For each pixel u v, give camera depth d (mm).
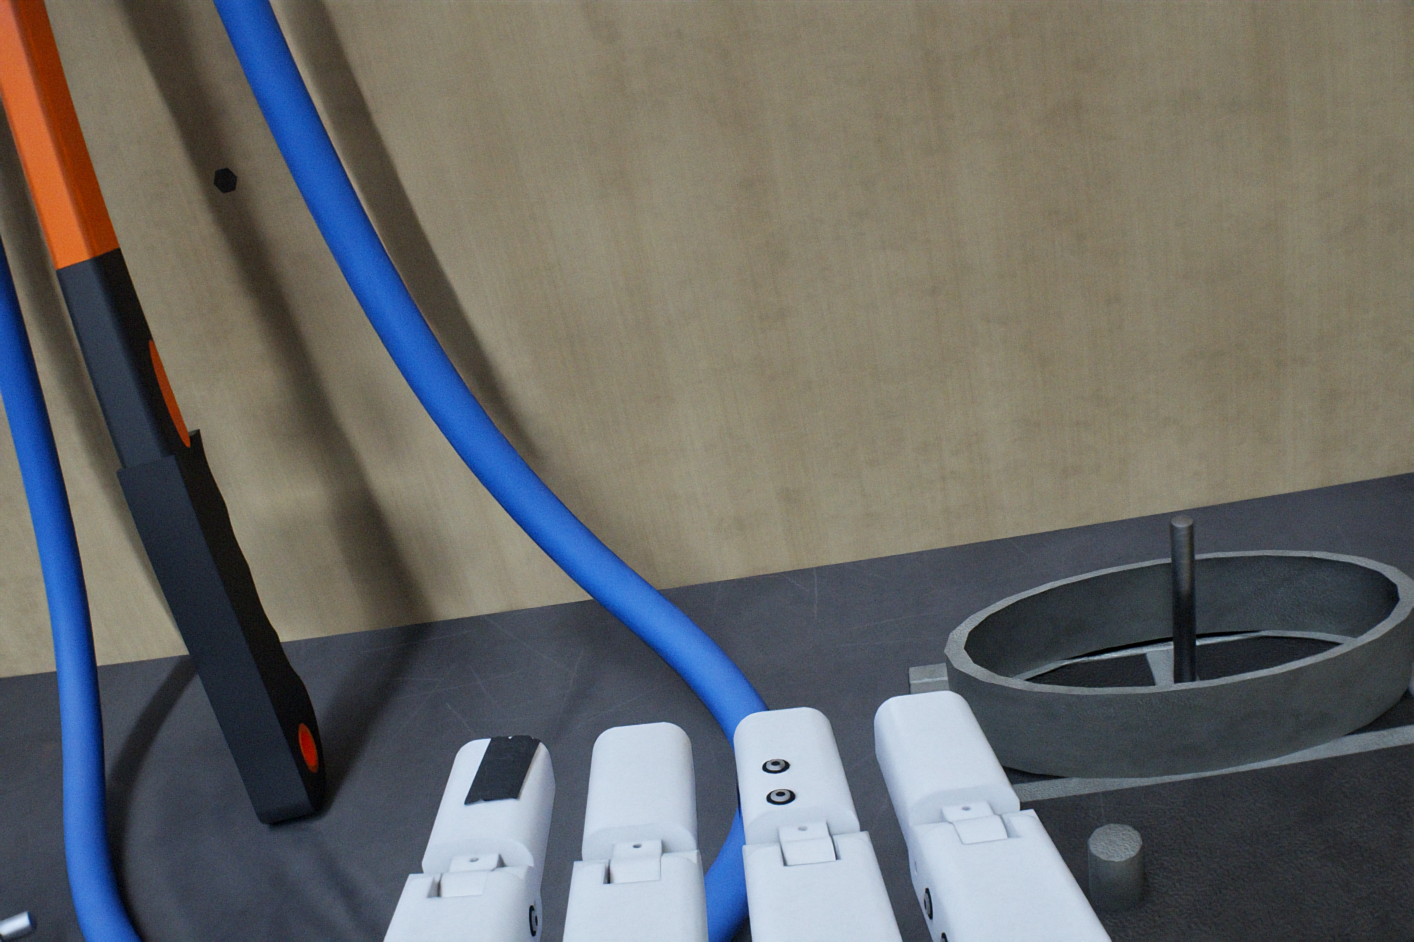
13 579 449
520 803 152
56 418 412
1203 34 323
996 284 365
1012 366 378
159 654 461
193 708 417
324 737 385
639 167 356
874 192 355
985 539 409
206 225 373
